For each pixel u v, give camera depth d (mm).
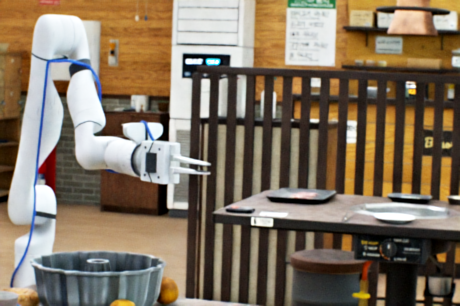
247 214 3596
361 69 8408
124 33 9176
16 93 9358
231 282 5321
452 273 4982
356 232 3465
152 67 9125
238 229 5294
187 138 8672
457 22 8343
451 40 8393
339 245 5126
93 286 1971
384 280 6364
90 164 2362
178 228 8183
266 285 5256
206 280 5324
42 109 2504
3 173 9522
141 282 2009
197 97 5275
